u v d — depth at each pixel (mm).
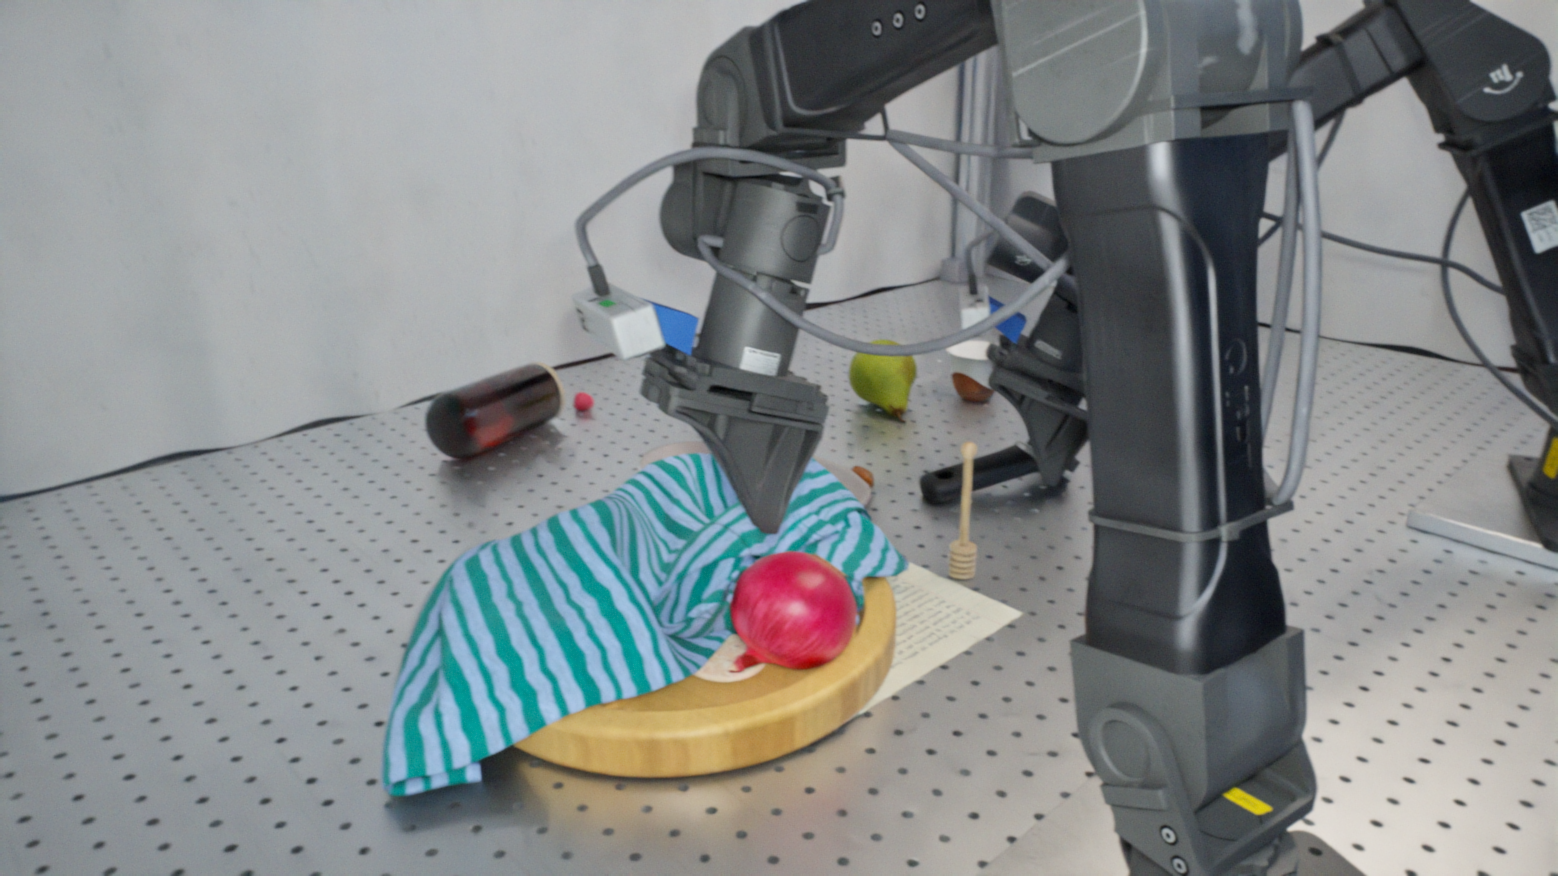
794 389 600
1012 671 686
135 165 969
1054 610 759
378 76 1108
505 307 1268
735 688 650
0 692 673
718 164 570
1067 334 897
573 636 616
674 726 579
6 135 903
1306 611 755
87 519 919
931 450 1057
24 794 581
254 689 674
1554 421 850
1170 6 337
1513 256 799
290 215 1079
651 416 1161
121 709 655
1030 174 1722
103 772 598
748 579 639
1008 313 490
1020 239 593
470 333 1254
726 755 585
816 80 506
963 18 420
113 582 811
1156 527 389
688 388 576
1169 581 388
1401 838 541
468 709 589
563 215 1301
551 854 535
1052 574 810
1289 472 397
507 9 1182
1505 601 766
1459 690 662
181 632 741
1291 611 755
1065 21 354
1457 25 738
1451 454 1036
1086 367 405
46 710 655
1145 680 400
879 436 1096
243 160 1037
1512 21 1222
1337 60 781
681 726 579
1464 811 559
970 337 506
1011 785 581
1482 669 684
